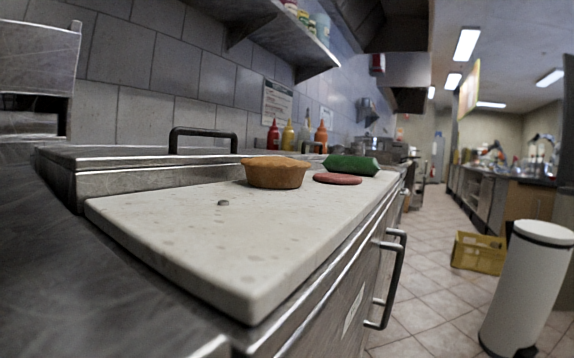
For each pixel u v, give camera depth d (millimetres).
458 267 1849
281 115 1382
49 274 79
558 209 1043
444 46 3530
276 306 116
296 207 258
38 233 114
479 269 1740
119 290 84
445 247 2354
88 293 76
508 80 4473
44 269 81
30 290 64
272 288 109
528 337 713
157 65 692
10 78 97
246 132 1141
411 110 6158
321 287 149
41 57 113
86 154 247
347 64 2398
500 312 865
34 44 106
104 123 576
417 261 2036
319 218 221
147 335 64
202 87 873
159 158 297
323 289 153
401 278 1738
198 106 871
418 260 2057
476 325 1088
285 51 1191
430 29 1784
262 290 103
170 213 200
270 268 122
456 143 5974
